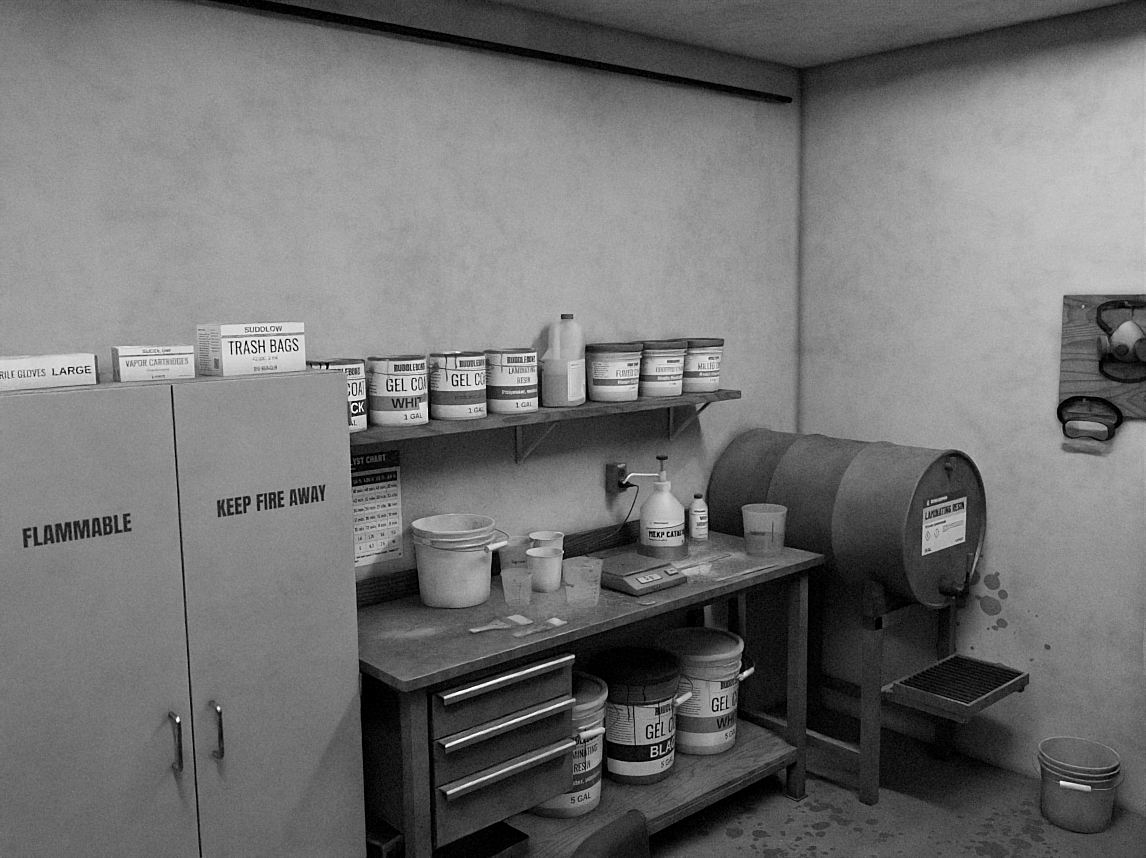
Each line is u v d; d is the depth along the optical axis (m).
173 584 2.295
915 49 3.981
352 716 2.627
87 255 2.563
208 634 2.358
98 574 2.187
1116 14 3.439
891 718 4.334
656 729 3.447
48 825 2.162
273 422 2.420
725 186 4.110
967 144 3.862
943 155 3.936
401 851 3.059
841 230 4.299
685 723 3.676
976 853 3.390
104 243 2.587
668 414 4.000
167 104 2.661
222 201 2.776
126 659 2.240
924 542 3.617
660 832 3.549
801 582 3.663
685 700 3.443
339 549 2.563
